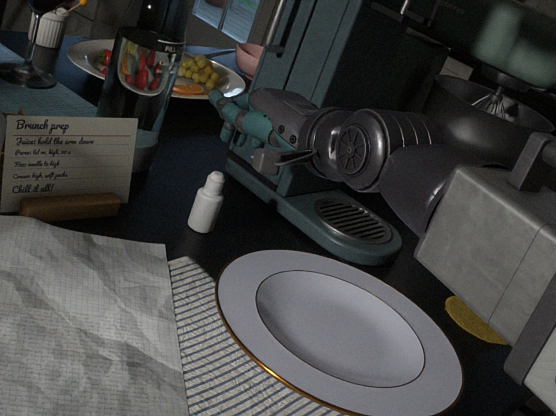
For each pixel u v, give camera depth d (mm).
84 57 1155
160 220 812
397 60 1200
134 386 560
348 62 862
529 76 1069
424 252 479
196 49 1521
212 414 564
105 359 576
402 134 537
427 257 476
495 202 432
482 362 782
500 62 1090
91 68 1118
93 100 1062
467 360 775
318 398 587
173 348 618
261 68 924
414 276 913
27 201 708
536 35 1049
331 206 953
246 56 1414
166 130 1058
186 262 749
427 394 651
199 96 1180
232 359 634
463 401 703
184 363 606
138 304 656
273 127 663
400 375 674
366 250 871
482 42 1097
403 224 1056
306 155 577
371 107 961
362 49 869
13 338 560
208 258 775
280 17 856
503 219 426
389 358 705
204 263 763
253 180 950
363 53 875
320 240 882
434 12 859
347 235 882
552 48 1042
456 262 455
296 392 589
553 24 1041
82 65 1112
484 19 1090
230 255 797
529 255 409
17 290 614
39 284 631
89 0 3353
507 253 422
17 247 670
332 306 759
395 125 538
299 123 643
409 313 780
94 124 743
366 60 889
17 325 575
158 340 620
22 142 692
